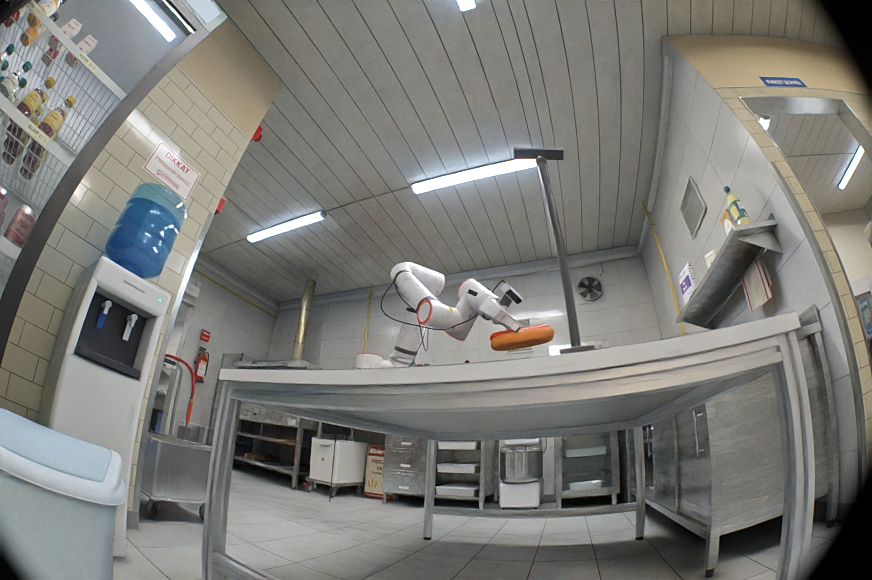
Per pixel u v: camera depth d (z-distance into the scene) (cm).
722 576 53.2
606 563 102.1
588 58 187.9
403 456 304.1
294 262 464.6
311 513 211.5
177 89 139.7
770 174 97.0
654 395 77.8
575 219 346.9
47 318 78.3
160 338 126.0
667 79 170.5
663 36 156.1
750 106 114.5
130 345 94.4
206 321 442.8
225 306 480.0
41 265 77.7
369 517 223.9
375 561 125.2
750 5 104.6
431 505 178.9
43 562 19.1
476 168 293.8
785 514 23.5
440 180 305.2
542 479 288.0
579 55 187.4
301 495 281.7
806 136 170.4
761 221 103.9
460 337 109.1
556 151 75.2
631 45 170.3
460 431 183.1
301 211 363.9
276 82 218.2
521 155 77.0
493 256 424.4
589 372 48.9
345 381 65.8
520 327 97.1
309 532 160.2
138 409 84.4
